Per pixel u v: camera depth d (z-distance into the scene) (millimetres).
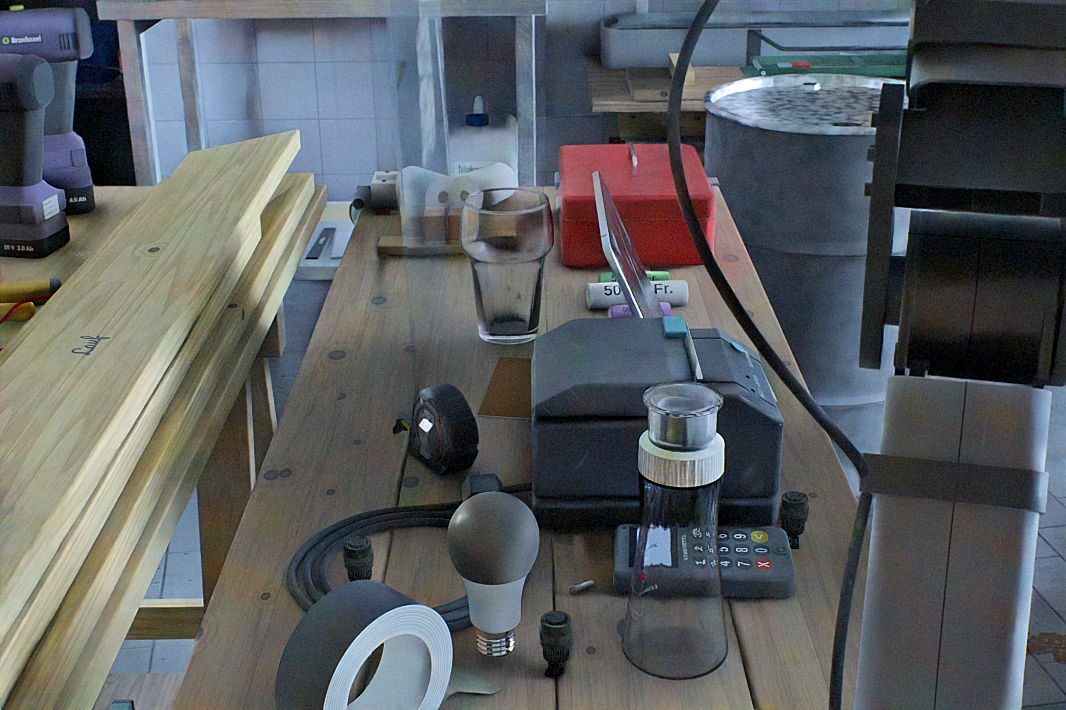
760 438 1068
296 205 1749
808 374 2643
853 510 1132
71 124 1790
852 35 3487
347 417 1306
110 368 1136
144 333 1206
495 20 3688
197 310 1310
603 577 1044
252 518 1133
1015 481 522
